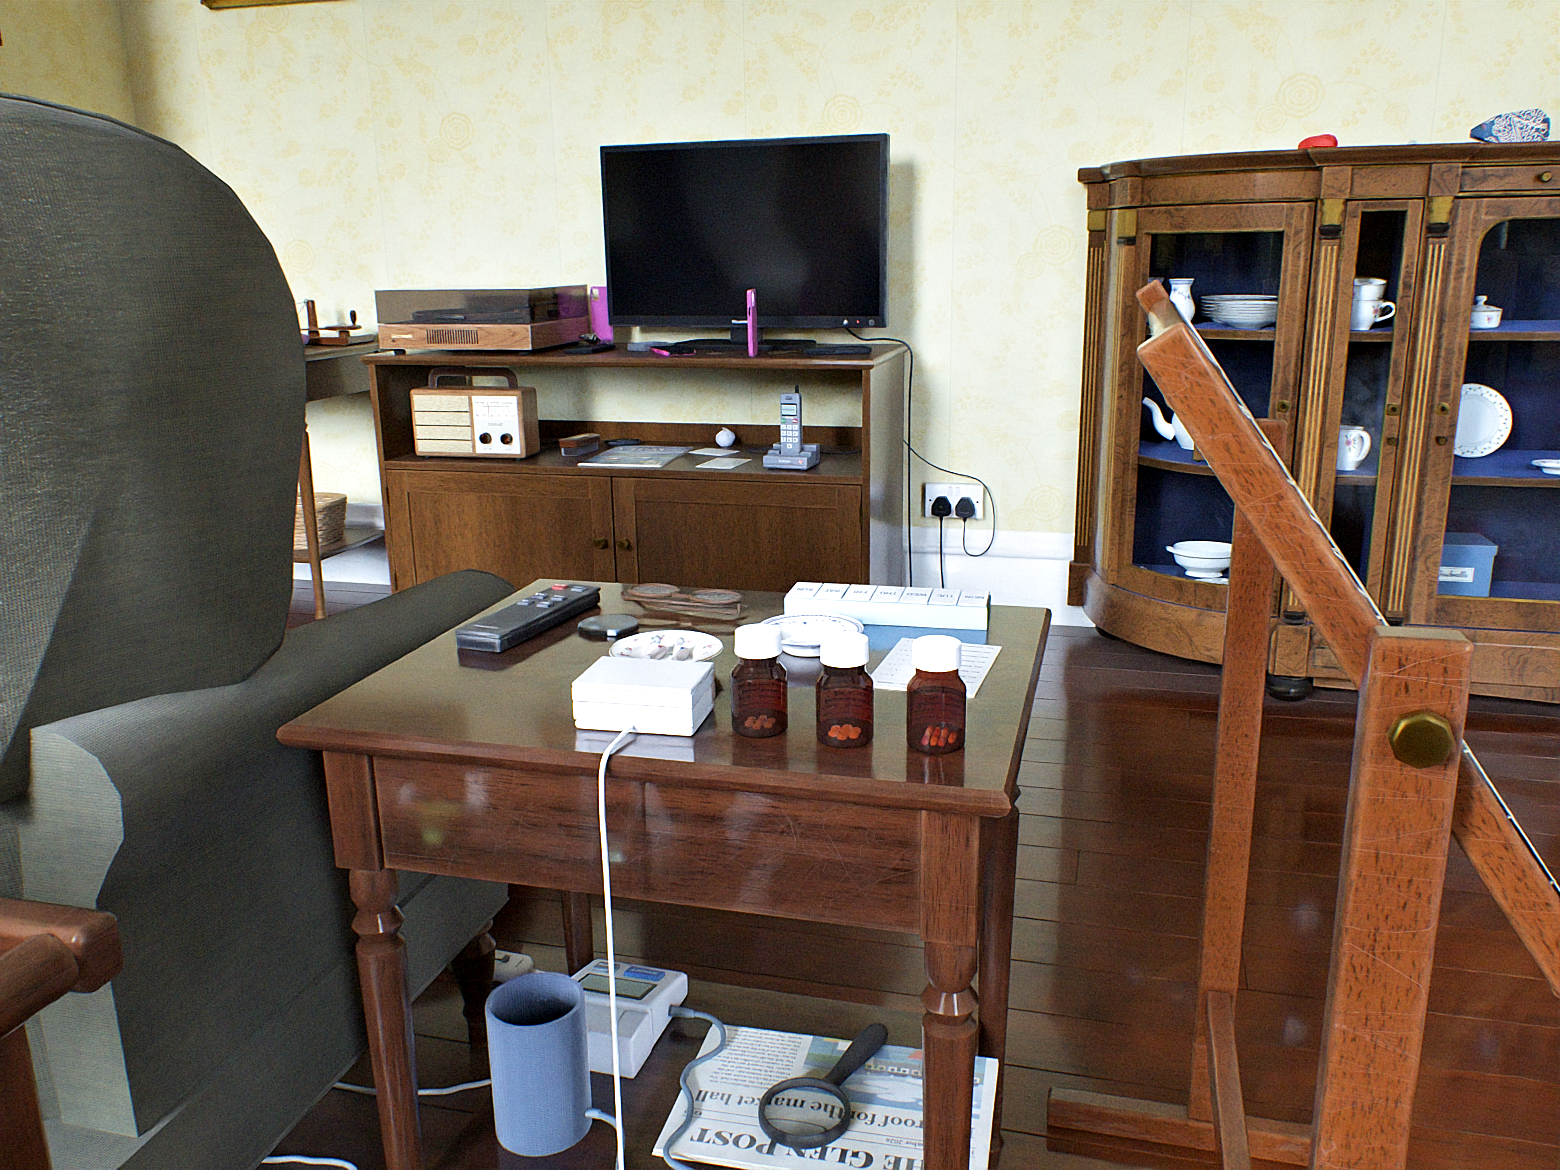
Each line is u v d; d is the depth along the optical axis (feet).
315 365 10.650
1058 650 10.078
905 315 10.496
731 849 2.978
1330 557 1.830
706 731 3.040
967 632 3.780
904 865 2.871
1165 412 10.024
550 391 11.501
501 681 3.415
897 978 5.615
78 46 11.203
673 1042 4.192
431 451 10.356
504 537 10.252
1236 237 9.566
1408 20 9.038
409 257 11.525
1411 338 8.079
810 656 3.576
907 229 10.315
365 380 11.362
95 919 1.477
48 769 2.933
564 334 10.408
